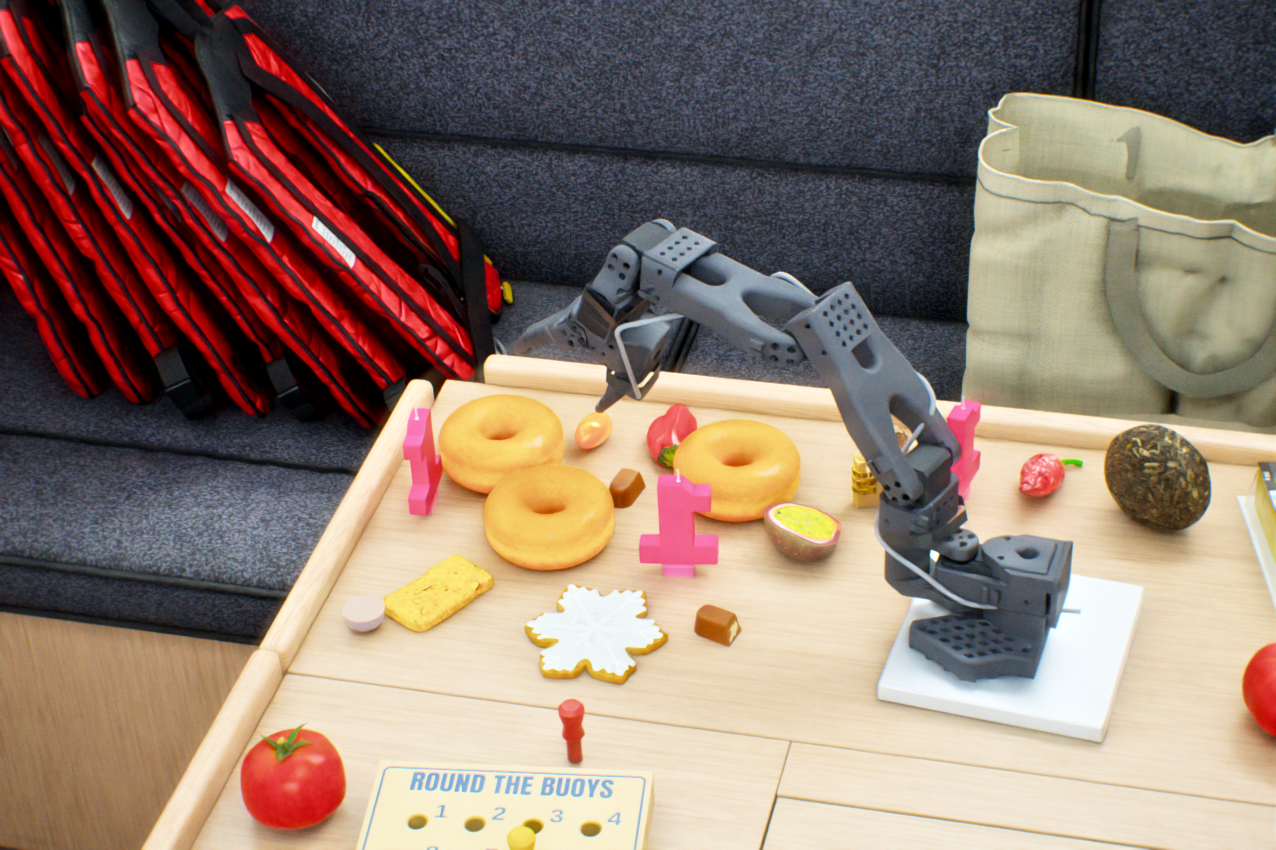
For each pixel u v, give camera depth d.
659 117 2.489
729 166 2.506
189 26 2.233
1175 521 1.764
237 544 2.254
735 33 2.420
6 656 2.384
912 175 2.459
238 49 2.291
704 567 1.779
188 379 2.339
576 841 1.529
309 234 2.198
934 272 2.507
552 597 1.759
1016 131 2.128
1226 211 2.233
